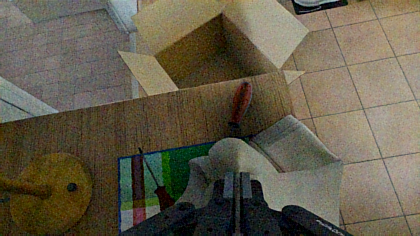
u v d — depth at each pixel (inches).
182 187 15.70
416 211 44.81
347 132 50.82
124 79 61.34
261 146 15.55
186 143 16.65
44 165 16.57
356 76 54.52
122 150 17.02
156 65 46.02
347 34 58.16
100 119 18.00
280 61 43.27
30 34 69.74
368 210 45.77
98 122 17.94
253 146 15.60
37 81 64.16
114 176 16.49
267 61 45.60
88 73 63.12
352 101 52.81
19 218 15.63
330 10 60.85
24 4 65.48
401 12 58.38
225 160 9.31
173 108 17.60
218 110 17.16
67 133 17.94
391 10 58.86
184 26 47.65
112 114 18.02
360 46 56.76
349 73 55.01
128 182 16.21
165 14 45.12
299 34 40.09
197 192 14.57
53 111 25.87
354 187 47.31
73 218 15.36
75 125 18.07
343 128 51.18
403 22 57.48
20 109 21.94
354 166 48.53
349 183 47.64
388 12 58.78
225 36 55.56
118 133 17.47
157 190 14.95
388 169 47.64
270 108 16.76
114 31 66.60
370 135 50.09
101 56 64.40
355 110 52.16
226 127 16.69
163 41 47.33
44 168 16.49
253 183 6.74
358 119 51.42
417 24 56.89
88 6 68.58
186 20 47.26
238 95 16.25
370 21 58.56
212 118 17.02
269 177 8.58
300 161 15.27
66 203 15.55
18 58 67.40
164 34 46.77
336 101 53.22
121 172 16.49
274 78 17.45
